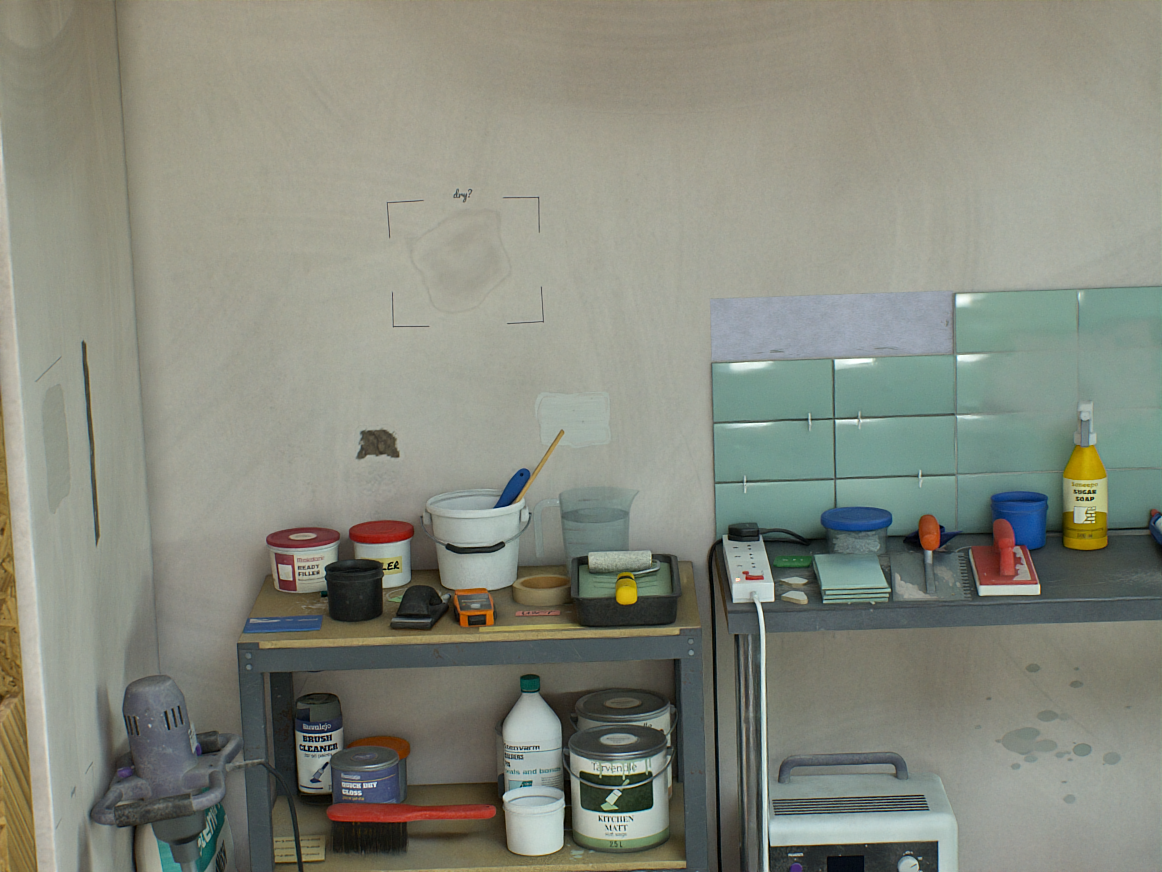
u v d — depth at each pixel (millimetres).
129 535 4605
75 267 4209
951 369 4757
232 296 4743
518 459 4797
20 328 3795
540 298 4742
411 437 4790
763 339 4755
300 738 4800
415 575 4795
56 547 3992
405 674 4874
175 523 4822
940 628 4854
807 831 4605
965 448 4782
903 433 4777
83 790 4133
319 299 4744
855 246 4723
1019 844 4932
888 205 4709
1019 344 4746
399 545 4710
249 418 4785
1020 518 4678
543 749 4647
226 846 4792
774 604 4417
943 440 4779
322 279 4737
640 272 4733
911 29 4651
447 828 4684
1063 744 4895
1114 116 4678
